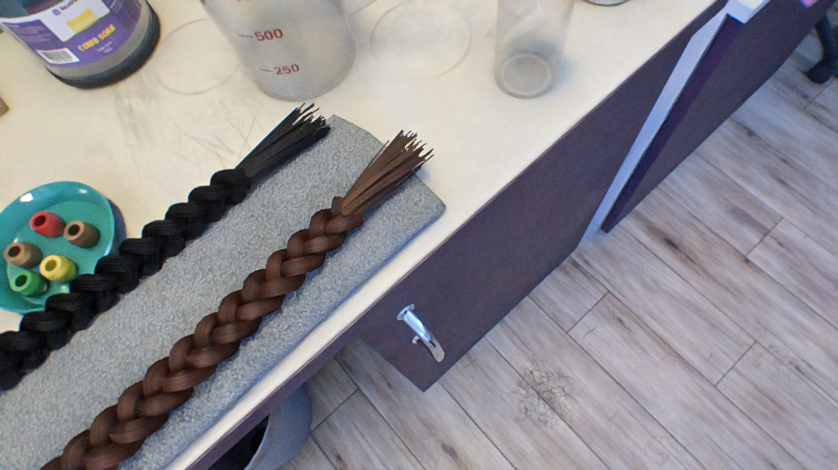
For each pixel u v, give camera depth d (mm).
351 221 347
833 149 1227
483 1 456
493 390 1095
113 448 304
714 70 614
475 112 414
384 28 455
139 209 409
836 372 1049
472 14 452
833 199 1181
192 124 435
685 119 729
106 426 308
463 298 629
